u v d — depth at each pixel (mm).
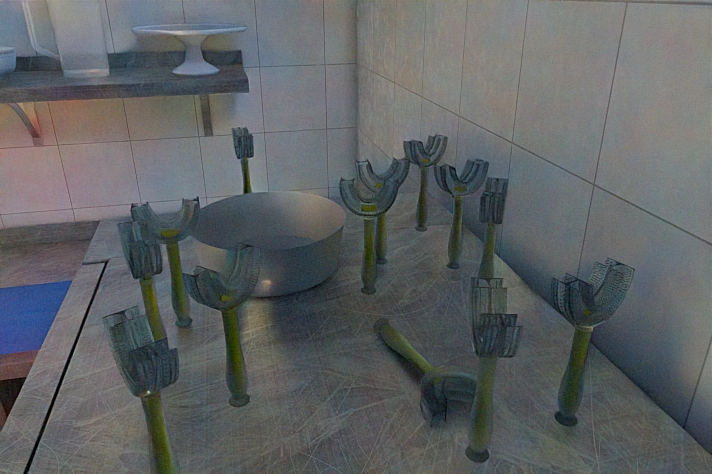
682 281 537
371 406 539
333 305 712
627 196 600
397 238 901
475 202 977
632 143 585
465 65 961
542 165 757
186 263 823
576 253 701
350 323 673
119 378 580
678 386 556
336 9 1641
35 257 1613
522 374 583
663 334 569
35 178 1634
